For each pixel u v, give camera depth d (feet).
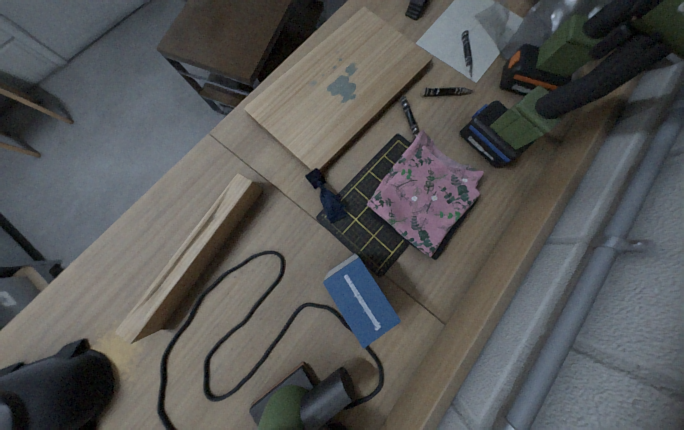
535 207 0.999
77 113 4.383
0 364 0.908
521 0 1.392
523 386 0.566
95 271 0.993
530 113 0.844
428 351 0.957
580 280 0.623
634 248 0.576
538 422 0.531
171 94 4.523
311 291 0.997
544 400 0.533
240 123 1.165
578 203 0.876
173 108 4.457
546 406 0.538
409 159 1.061
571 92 0.729
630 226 0.628
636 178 0.686
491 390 0.674
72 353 0.877
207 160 1.117
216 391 0.906
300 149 1.078
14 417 0.700
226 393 0.901
